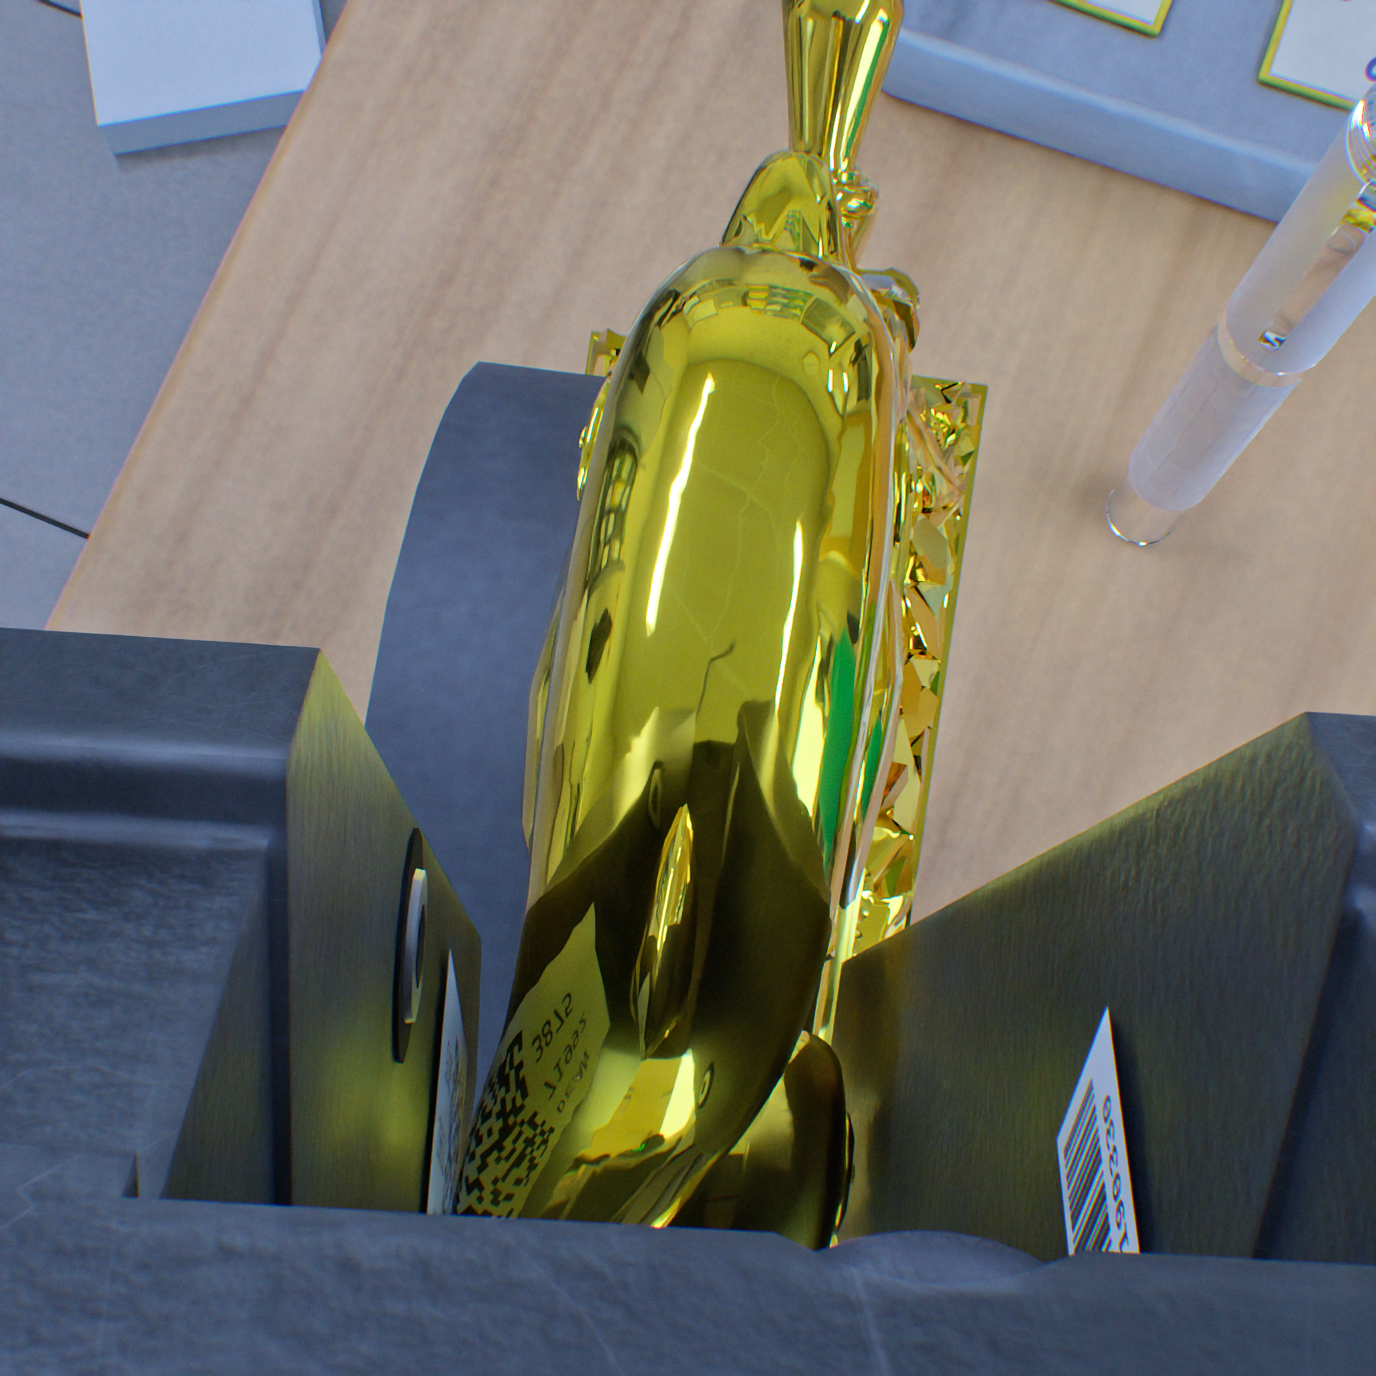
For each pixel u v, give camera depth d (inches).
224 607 13.46
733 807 3.99
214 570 13.50
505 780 5.60
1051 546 13.48
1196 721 13.28
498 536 5.79
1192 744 13.26
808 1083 4.63
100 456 52.54
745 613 3.99
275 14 52.83
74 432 52.65
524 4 14.15
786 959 4.10
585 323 13.76
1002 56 13.89
